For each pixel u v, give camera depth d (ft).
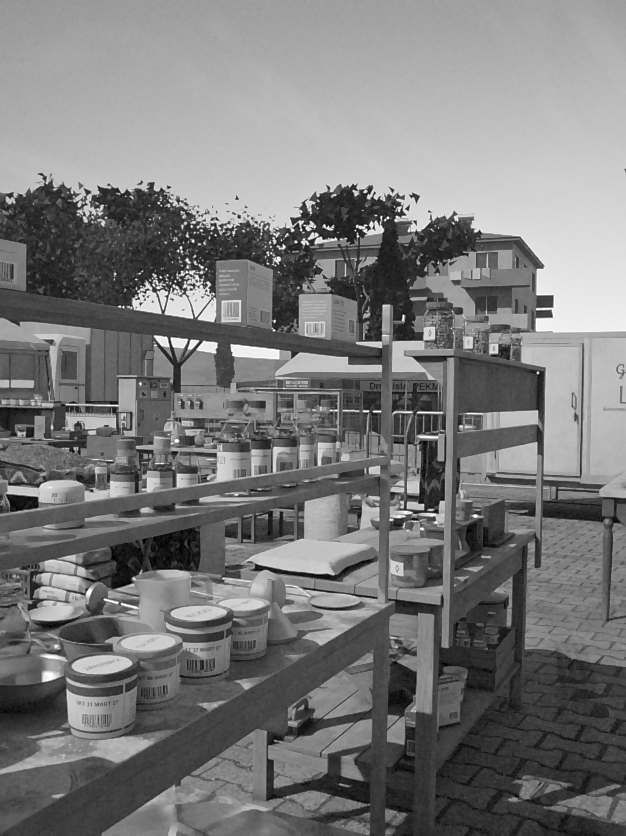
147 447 24.881
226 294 4.738
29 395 38.170
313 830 6.555
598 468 27.264
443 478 8.484
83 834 3.362
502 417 28.615
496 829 7.953
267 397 25.240
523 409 10.305
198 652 4.486
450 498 7.458
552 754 9.687
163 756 3.785
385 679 6.376
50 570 14.743
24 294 3.122
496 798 8.616
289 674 4.882
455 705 8.903
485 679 10.038
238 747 9.813
